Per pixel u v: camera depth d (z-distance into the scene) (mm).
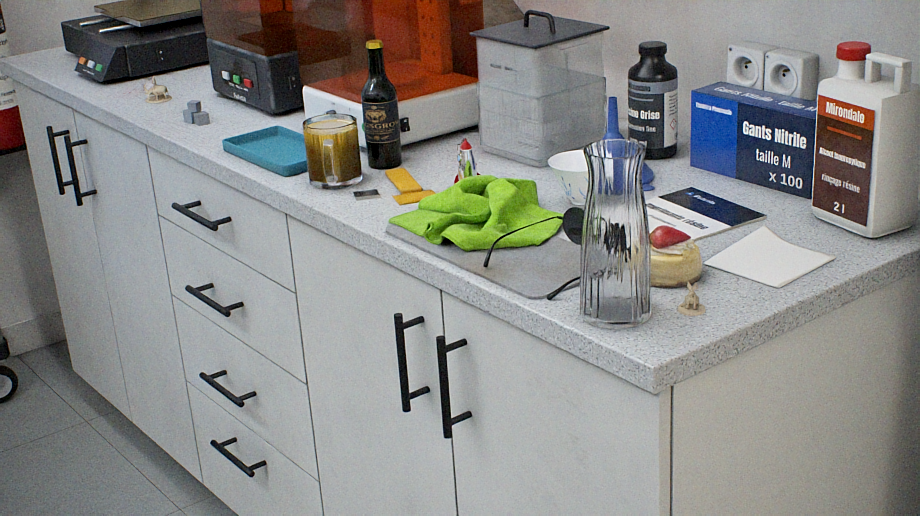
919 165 1606
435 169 1960
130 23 2626
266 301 2105
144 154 2342
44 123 2745
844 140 1602
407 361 1788
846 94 1581
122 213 2525
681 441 1417
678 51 2023
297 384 2104
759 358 1462
